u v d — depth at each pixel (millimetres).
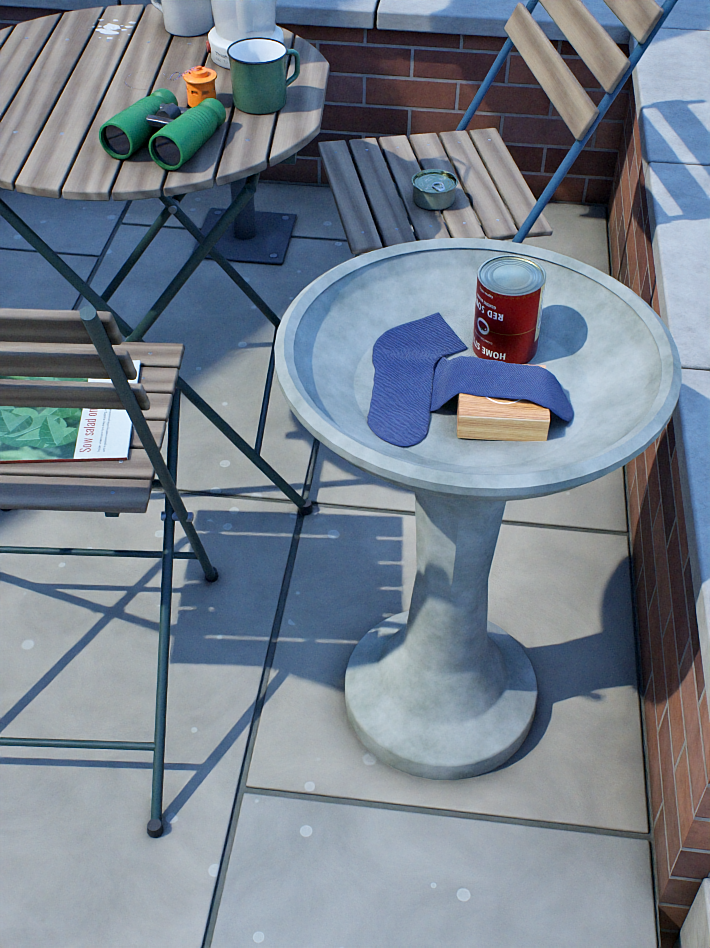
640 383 1331
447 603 1573
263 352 2447
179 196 2139
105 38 1890
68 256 2705
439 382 1369
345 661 1858
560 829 1652
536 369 1341
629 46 2562
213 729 1761
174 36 1899
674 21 2577
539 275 1361
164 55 1857
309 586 1972
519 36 2041
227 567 2001
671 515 1720
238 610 1932
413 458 1263
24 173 1569
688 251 1897
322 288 1414
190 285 2625
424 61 2700
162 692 1643
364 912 1554
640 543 1965
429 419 1336
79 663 1849
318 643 1883
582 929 1540
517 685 1753
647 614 1841
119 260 2696
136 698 1801
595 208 2886
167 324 2516
